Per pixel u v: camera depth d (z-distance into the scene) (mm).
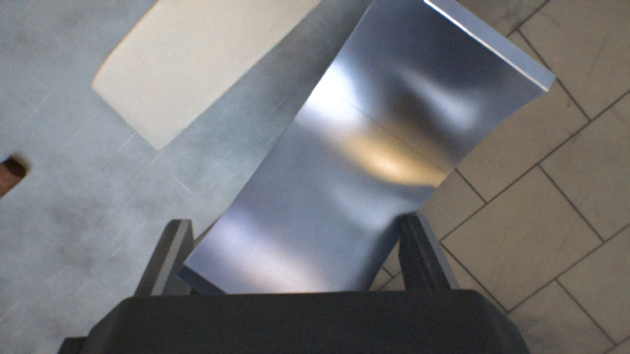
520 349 136
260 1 191
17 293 353
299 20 197
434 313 134
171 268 168
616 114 1221
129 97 206
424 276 168
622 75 1191
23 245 341
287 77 306
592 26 1155
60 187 328
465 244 1330
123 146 319
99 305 356
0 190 313
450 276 165
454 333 128
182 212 334
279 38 194
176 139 318
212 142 319
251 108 312
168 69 193
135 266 347
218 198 331
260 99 311
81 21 295
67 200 331
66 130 316
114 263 346
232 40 190
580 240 1329
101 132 316
